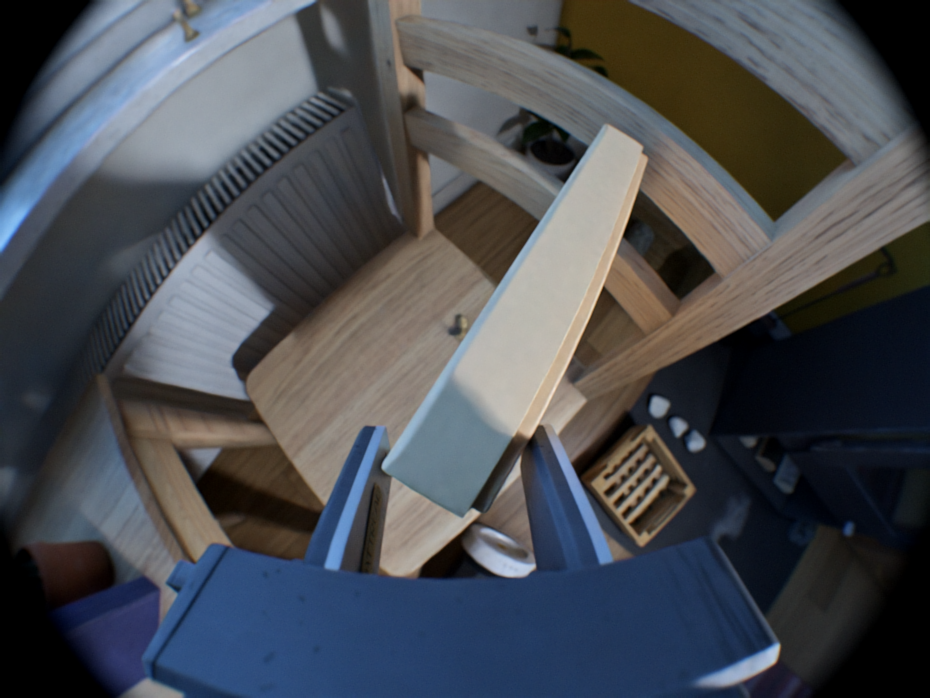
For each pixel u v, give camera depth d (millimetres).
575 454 858
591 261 107
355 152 490
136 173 289
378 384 474
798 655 547
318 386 477
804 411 491
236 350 587
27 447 276
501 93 213
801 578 643
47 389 306
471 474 81
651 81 645
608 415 881
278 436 458
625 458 820
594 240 111
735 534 735
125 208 305
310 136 401
